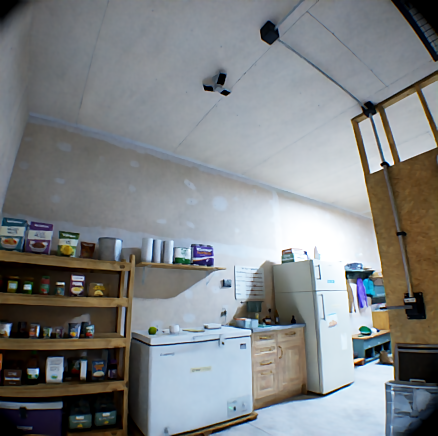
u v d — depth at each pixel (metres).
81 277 2.202
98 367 2.085
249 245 3.932
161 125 2.949
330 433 2.019
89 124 2.886
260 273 3.889
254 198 4.266
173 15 1.719
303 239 4.697
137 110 2.697
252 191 4.284
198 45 1.971
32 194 2.496
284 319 3.648
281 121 2.893
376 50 1.936
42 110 2.603
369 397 2.735
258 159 3.696
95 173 2.923
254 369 2.721
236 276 3.626
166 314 2.951
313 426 2.192
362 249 5.842
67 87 2.326
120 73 2.214
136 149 3.297
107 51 1.983
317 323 3.189
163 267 2.997
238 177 4.188
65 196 2.677
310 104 2.618
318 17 1.710
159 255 2.885
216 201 3.802
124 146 3.214
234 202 3.995
